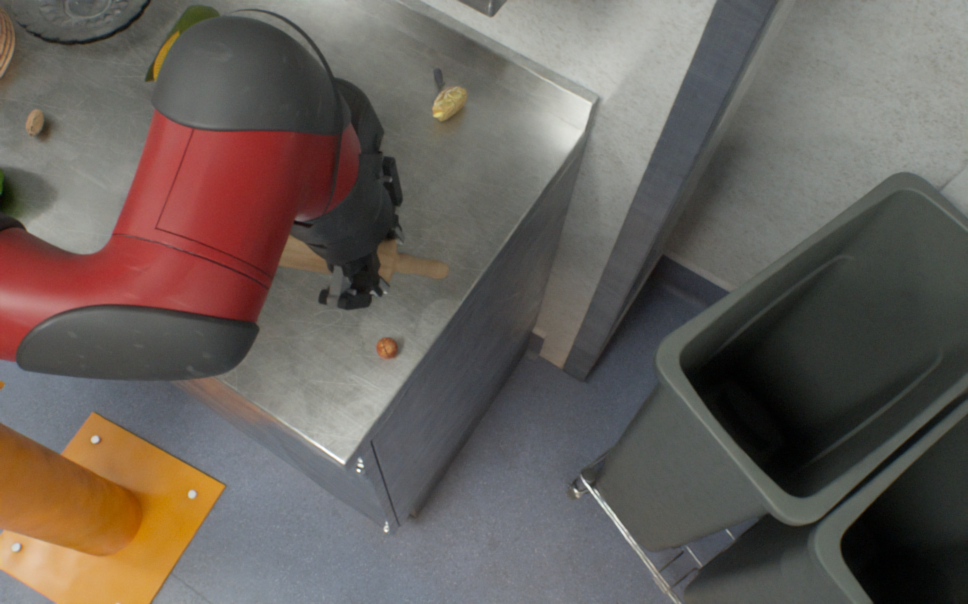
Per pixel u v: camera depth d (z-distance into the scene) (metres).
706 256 1.841
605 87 1.047
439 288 1.003
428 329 0.979
